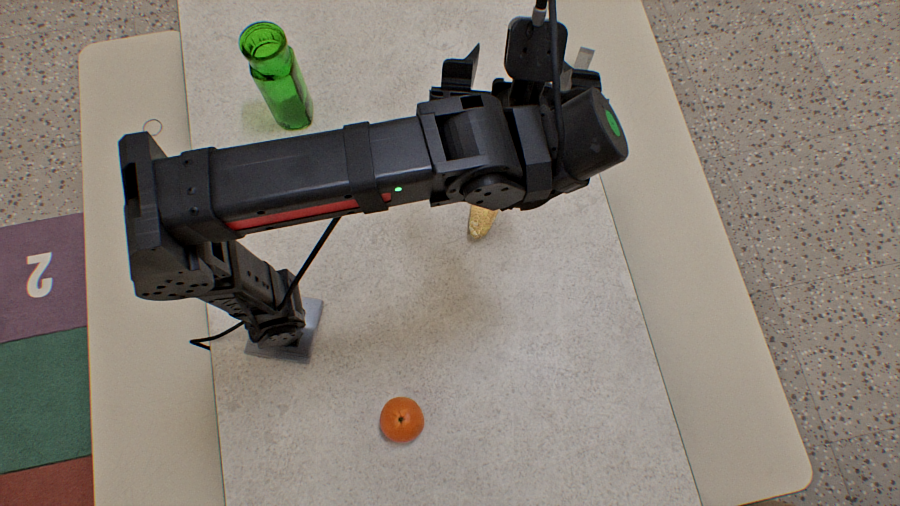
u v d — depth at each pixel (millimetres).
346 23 970
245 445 777
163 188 384
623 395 804
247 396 795
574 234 870
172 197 383
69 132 1635
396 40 962
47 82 1679
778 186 1621
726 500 1020
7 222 1556
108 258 1128
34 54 1705
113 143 1198
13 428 1399
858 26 1778
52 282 1503
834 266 1557
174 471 1019
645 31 1296
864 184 1627
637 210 1174
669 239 1157
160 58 1257
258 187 391
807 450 1421
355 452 777
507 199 455
